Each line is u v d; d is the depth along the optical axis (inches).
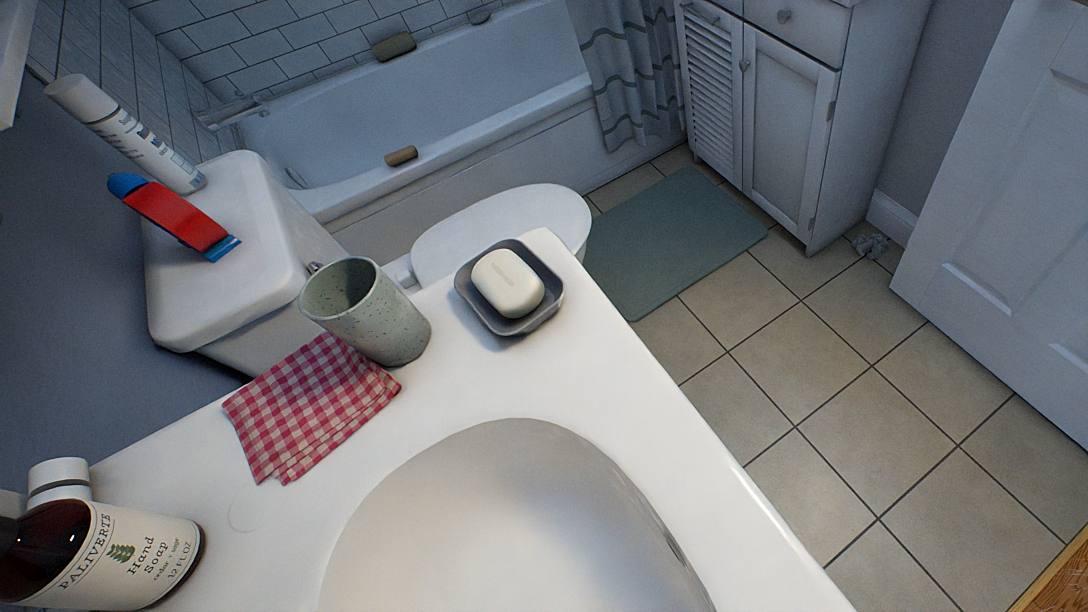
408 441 17.90
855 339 58.69
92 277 27.92
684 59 62.93
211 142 54.27
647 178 77.53
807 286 63.53
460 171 62.10
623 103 68.76
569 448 19.58
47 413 21.14
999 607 42.86
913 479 49.34
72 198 30.30
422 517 19.39
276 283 29.84
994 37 42.76
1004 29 35.05
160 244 32.47
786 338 59.56
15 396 20.36
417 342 19.48
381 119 75.57
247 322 29.93
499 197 51.49
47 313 24.01
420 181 59.86
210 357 30.93
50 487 16.92
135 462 18.36
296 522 16.60
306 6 64.82
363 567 17.20
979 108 39.66
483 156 62.61
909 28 45.50
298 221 38.45
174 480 17.83
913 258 55.49
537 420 18.22
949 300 54.20
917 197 59.80
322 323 16.60
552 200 50.39
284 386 19.46
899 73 49.51
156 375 27.74
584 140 69.95
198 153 49.51
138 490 17.74
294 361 19.93
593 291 21.02
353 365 19.50
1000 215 43.35
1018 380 51.85
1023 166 39.27
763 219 70.63
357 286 18.89
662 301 63.66
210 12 60.25
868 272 63.95
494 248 21.77
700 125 69.47
